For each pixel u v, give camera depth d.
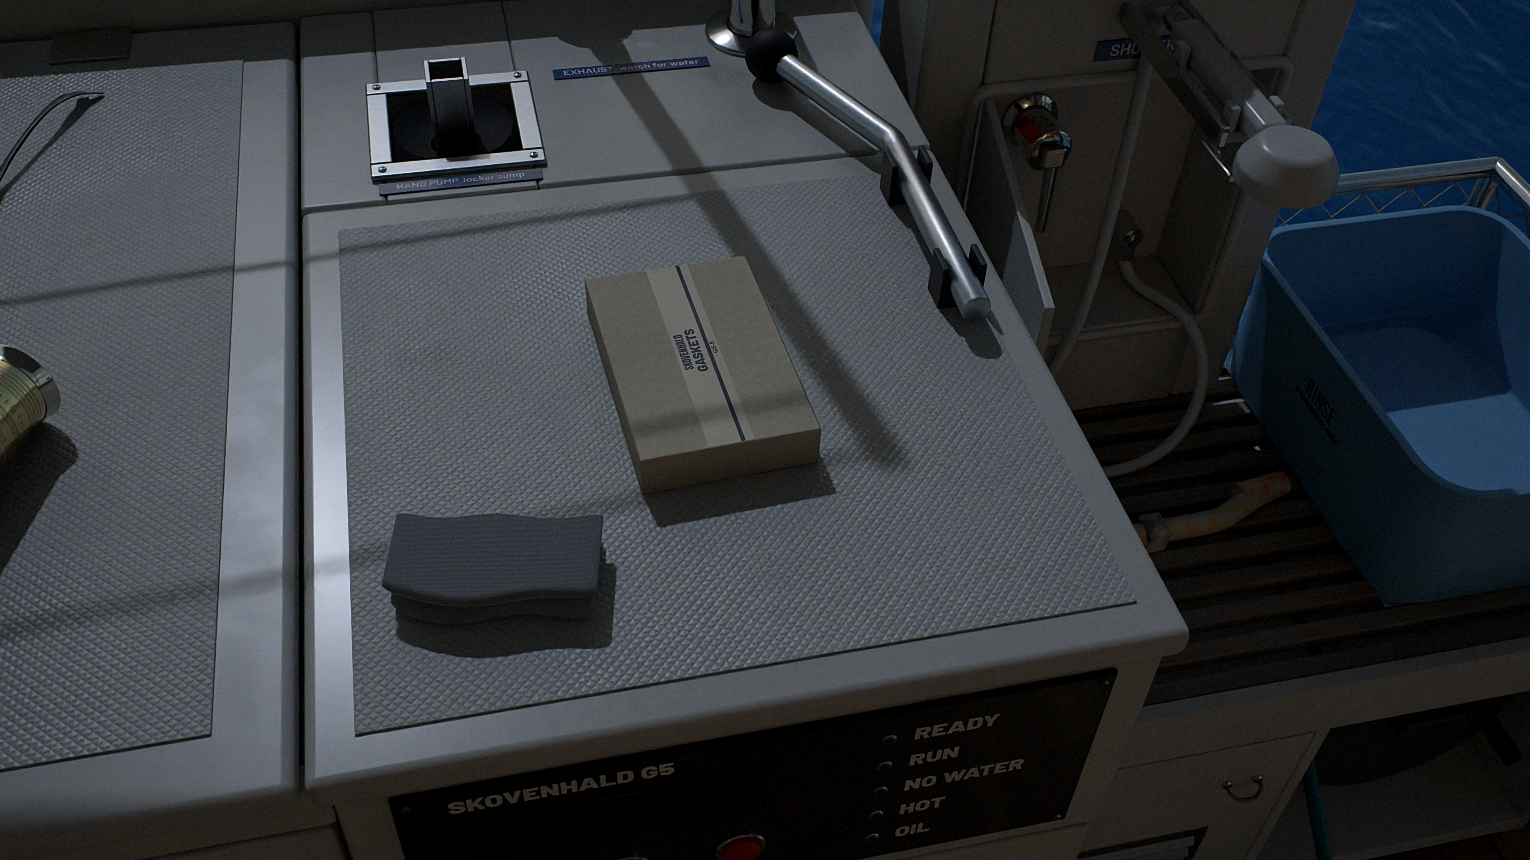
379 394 0.893
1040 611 0.792
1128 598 0.800
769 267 0.997
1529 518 1.344
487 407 0.889
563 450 0.865
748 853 0.851
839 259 1.006
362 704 0.733
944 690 0.769
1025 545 0.825
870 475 0.860
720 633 0.773
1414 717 1.616
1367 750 1.663
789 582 0.799
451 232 1.011
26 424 0.825
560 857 0.816
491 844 0.783
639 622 0.776
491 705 0.735
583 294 0.969
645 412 0.848
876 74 1.184
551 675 0.750
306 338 0.931
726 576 0.801
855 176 1.078
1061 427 0.897
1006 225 1.180
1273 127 1.064
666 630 0.773
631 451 0.852
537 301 0.962
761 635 0.773
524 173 1.065
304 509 0.831
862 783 0.836
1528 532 1.365
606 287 0.928
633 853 0.833
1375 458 1.388
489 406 0.889
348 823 0.749
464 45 1.192
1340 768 1.682
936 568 0.811
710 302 0.921
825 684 0.754
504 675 0.749
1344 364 1.409
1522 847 1.760
